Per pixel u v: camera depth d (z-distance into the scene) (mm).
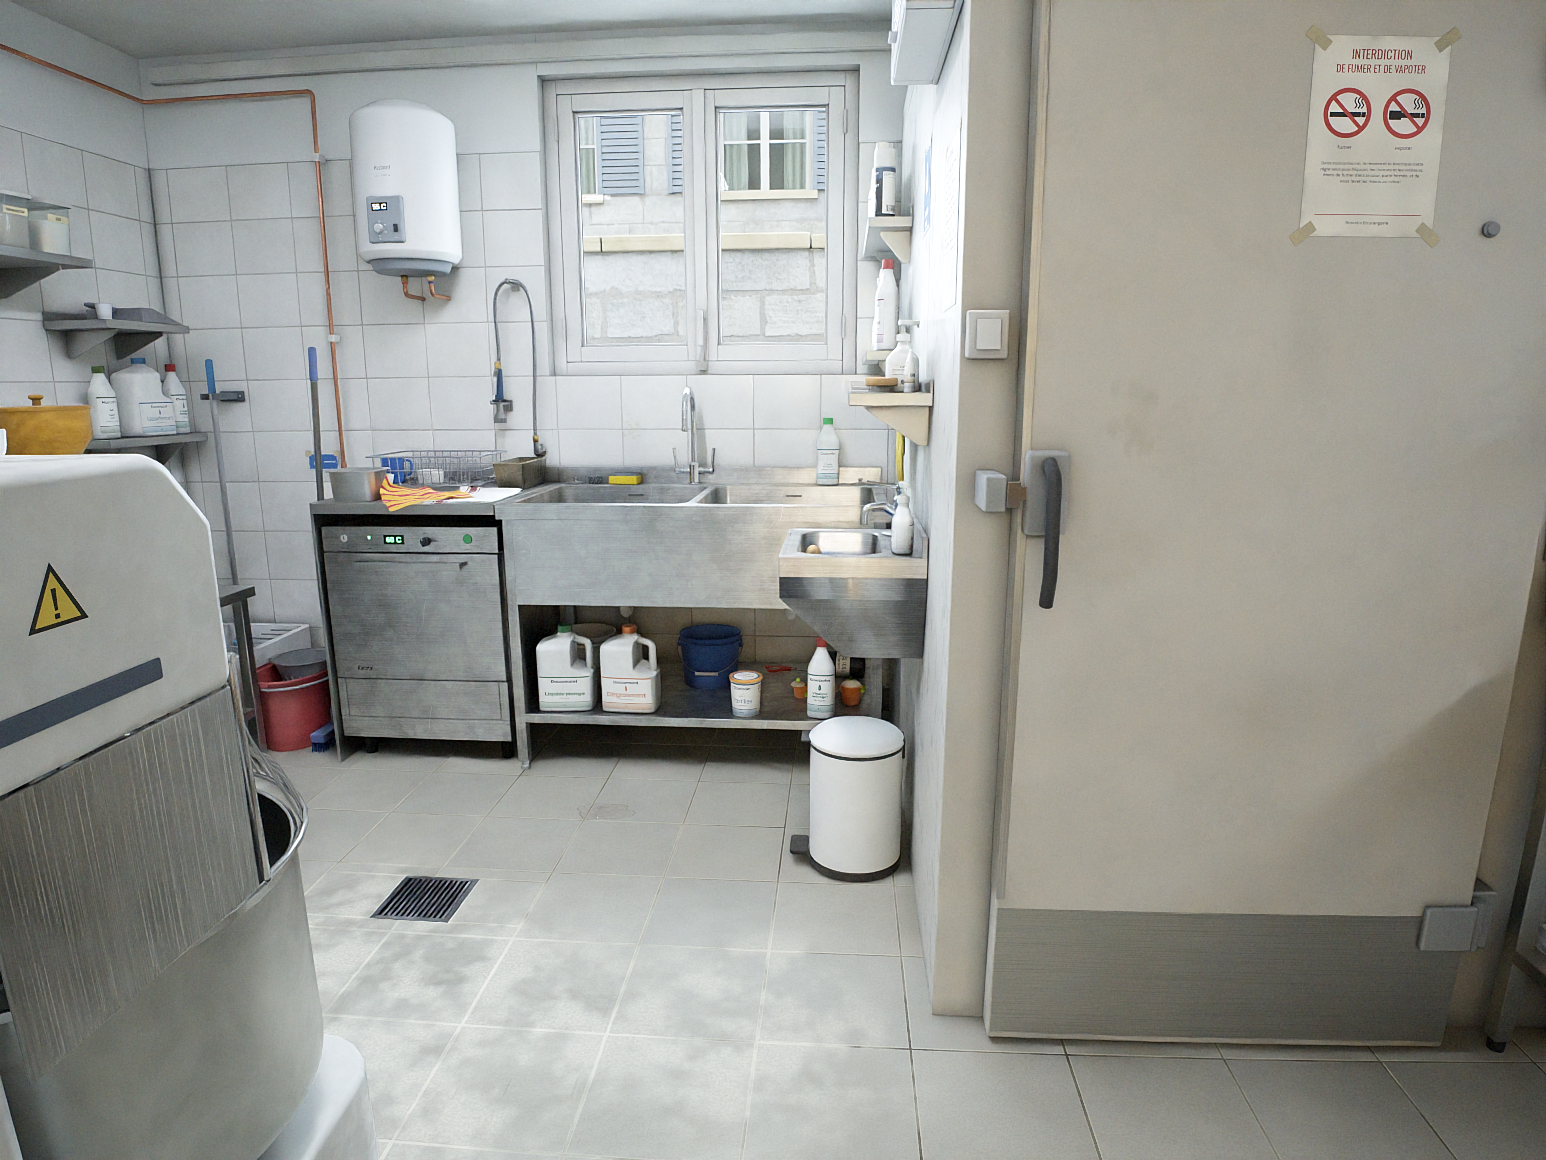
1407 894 1620
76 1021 707
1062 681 1583
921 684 2190
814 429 3376
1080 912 1673
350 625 2993
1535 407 1426
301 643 3592
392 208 2958
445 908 2216
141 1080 851
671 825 2649
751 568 2812
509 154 3245
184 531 828
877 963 2004
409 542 2921
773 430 3387
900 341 2094
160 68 3236
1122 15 1353
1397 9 1320
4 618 640
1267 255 1411
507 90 3203
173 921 821
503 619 2962
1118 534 1522
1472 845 1591
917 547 2169
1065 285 1444
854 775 2275
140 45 3137
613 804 2784
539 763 3089
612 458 3454
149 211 3361
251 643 3022
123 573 755
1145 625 1551
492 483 3448
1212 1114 1559
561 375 3461
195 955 890
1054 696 1590
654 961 2013
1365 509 1482
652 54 3110
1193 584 1530
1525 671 1594
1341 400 1448
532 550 2853
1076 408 1483
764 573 2813
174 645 817
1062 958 1696
